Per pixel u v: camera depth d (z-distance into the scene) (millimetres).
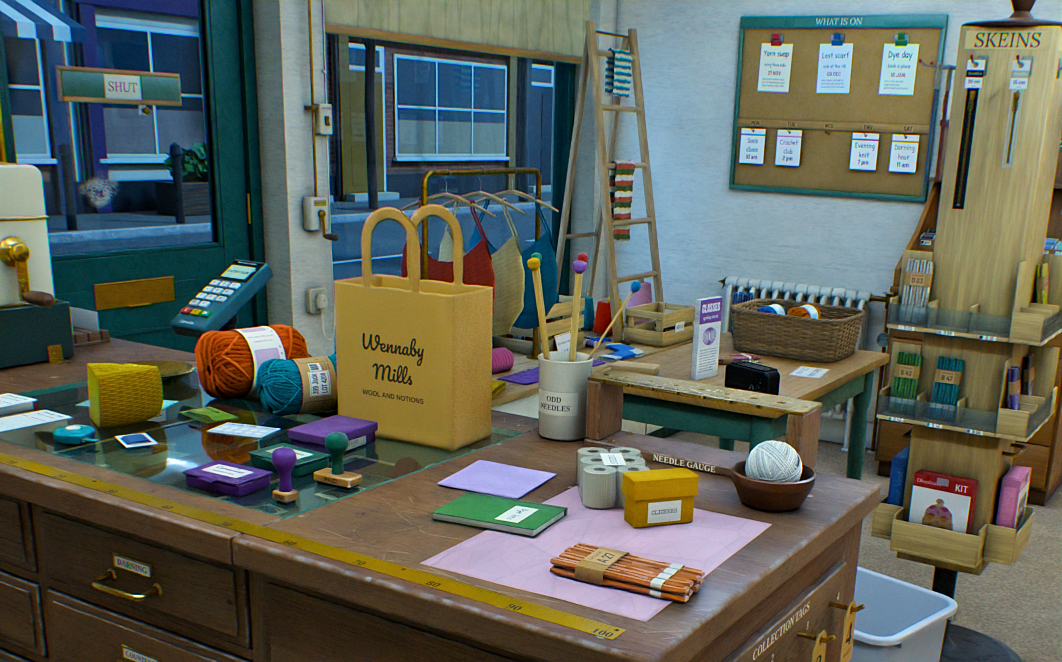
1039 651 3243
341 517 1344
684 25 5255
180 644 1390
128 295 3552
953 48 4690
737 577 1213
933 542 2903
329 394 1770
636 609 1122
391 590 1159
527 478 1505
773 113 5127
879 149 4926
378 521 1336
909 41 4760
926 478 2895
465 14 4533
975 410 2845
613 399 1680
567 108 5433
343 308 1655
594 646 1045
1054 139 2735
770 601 1301
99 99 3353
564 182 5536
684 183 5439
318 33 3846
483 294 1636
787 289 5194
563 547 1275
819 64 4969
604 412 1664
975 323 2783
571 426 1693
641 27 5364
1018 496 2887
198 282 3777
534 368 4468
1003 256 2726
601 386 1642
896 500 3053
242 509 1357
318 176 3964
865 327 5108
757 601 1223
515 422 1800
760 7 5056
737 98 5187
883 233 5014
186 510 1344
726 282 5339
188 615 1362
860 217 5049
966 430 2793
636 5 5351
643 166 5198
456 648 1151
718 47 5197
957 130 2712
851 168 4983
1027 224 2682
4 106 3112
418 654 1181
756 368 2838
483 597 1134
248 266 2091
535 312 4408
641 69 5414
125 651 1441
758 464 1422
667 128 5417
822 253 5176
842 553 1511
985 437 2849
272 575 1247
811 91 5017
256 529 1292
